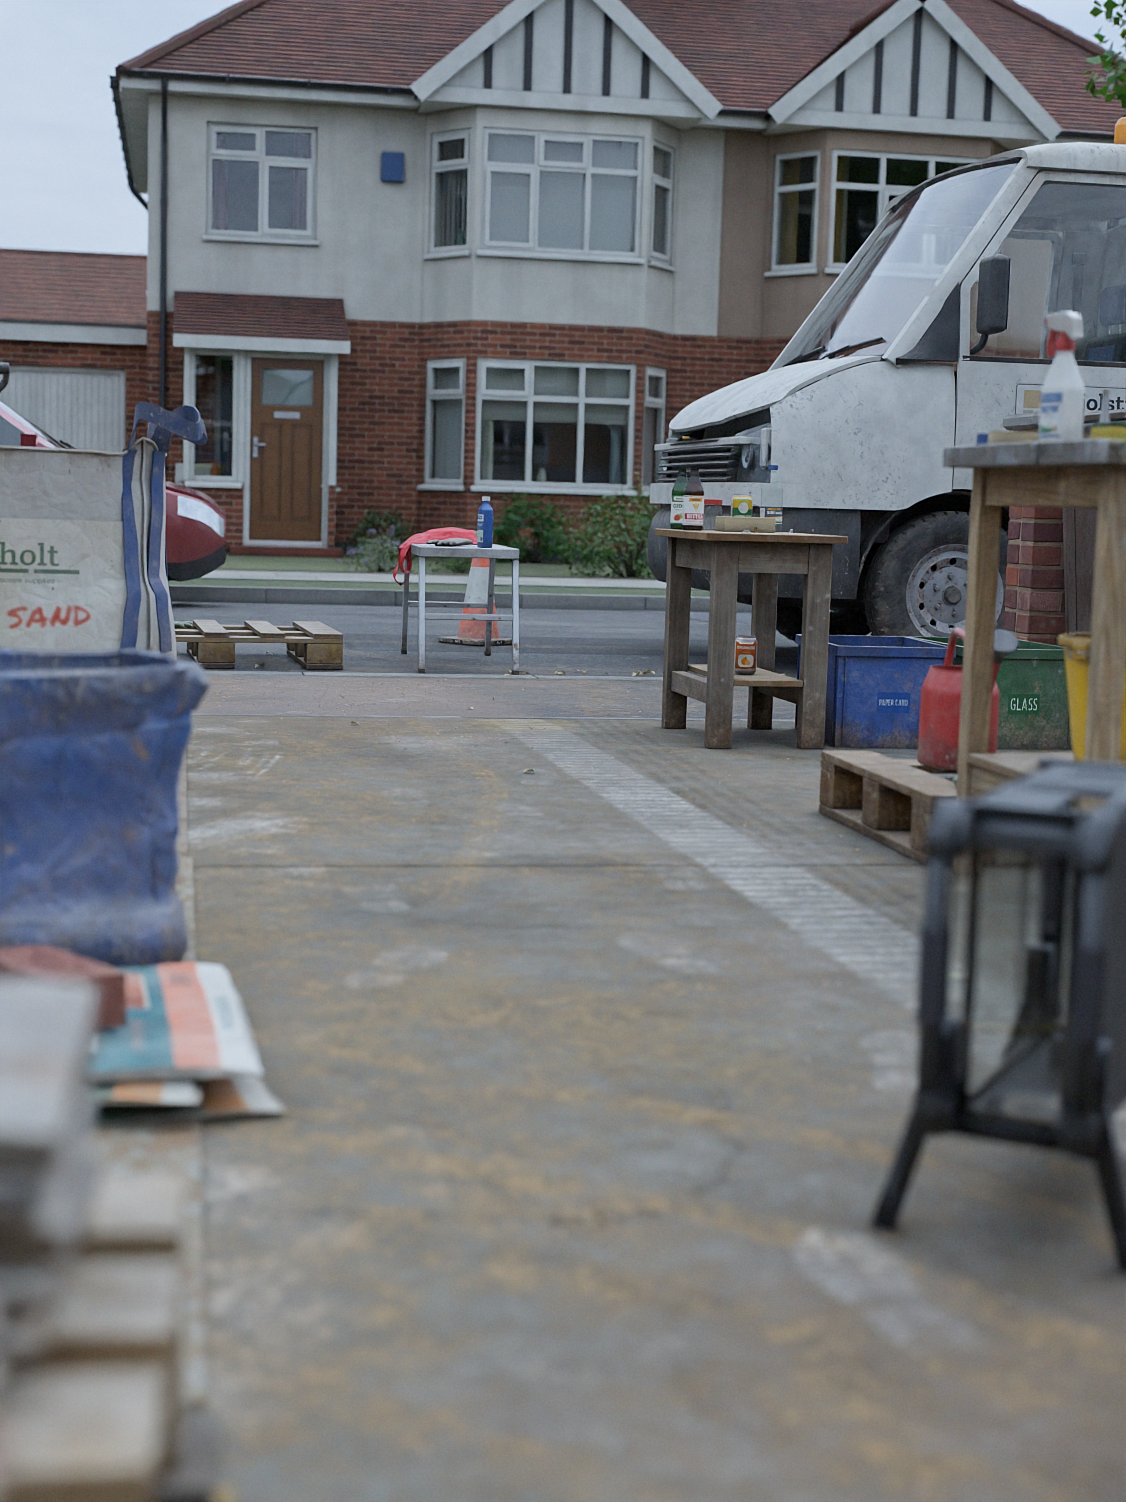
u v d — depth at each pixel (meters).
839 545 8.621
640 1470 1.518
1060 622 6.860
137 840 2.899
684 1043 2.726
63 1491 0.875
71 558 5.390
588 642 10.496
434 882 3.813
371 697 7.295
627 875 3.944
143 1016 2.553
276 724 6.339
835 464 8.576
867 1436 1.585
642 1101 2.455
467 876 3.884
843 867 4.104
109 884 2.901
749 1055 2.676
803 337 10.423
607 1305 1.828
